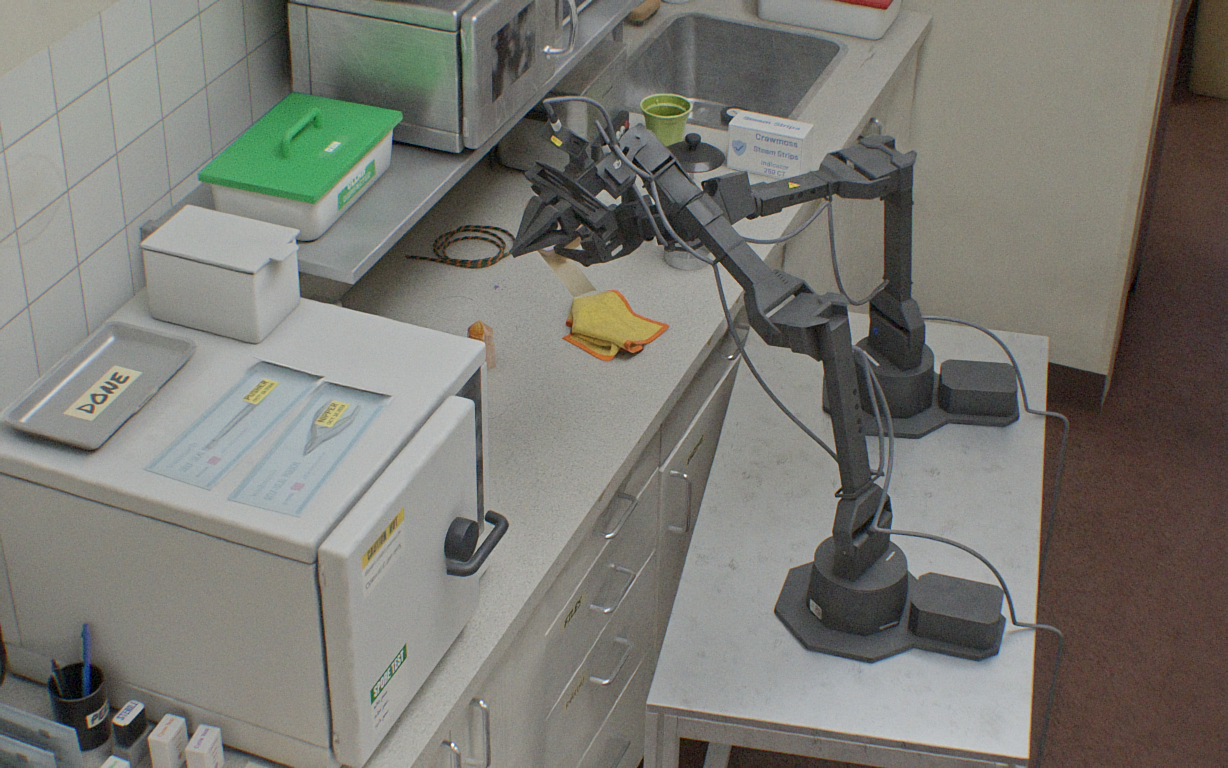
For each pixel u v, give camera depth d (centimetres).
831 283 401.6
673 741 257.9
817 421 307.0
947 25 427.3
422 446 231.7
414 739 242.6
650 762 260.7
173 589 228.5
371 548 220.9
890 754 251.9
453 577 246.1
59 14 240.3
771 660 262.0
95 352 245.2
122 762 230.2
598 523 295.7
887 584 262.3
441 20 269.7
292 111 274.8
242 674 231.5
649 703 255.1
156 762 235.6
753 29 417.4
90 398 237.5
